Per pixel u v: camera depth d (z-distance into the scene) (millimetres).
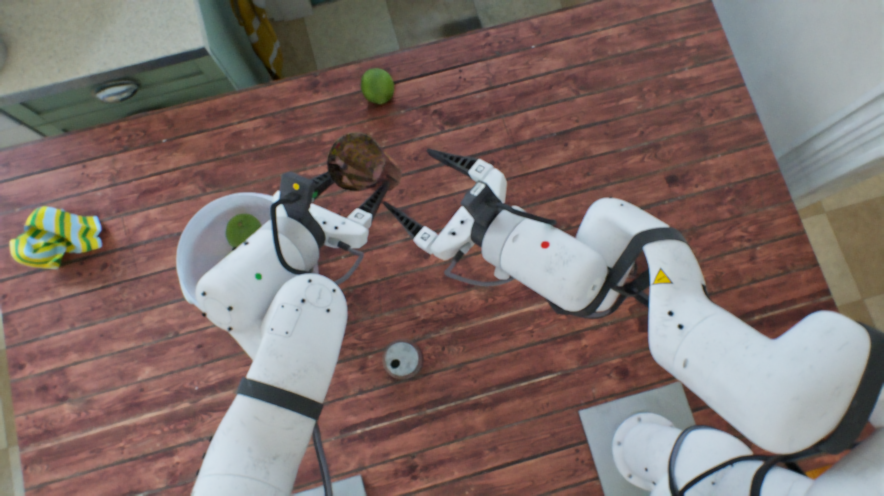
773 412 545
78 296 1180
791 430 542
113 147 1240
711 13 1302
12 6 1267
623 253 711
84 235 1176
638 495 1098
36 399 1142
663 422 1113
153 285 1185
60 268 1191
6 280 1186
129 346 1161
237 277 665
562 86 1269
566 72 1275
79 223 1182
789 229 1209
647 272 759
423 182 1227
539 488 1112
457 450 1125
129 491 1110
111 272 1189
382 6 2277
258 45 1699
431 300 1179
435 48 1285
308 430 598
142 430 1131
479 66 1277
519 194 1222
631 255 698
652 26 1296
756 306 1178
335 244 776
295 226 738
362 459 1121
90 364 1155
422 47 1286
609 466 1107
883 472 544
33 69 1239
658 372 1153
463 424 1134
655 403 1129
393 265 1193
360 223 801
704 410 1140
